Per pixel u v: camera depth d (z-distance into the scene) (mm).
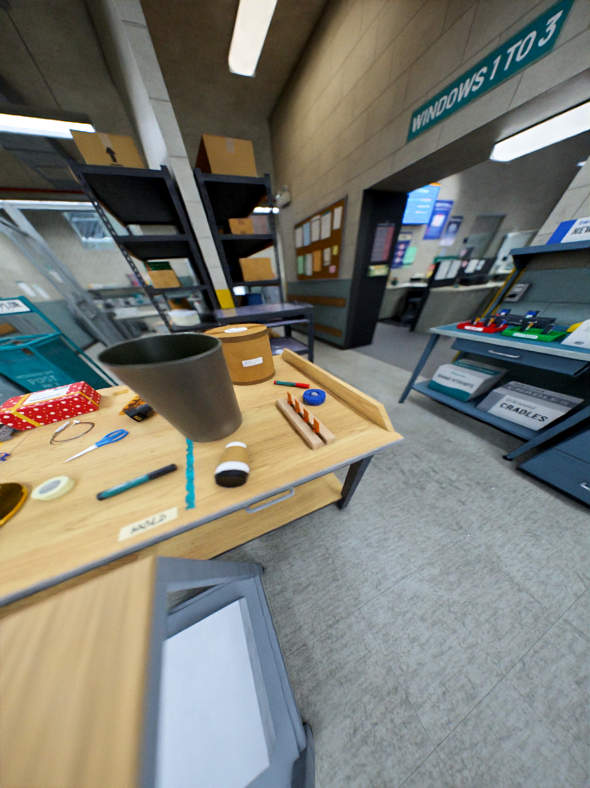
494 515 948
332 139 1886
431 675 588
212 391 359
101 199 1327
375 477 1167
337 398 622
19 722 171
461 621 673
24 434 571
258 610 643
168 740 426
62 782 149
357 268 2310
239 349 622
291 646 652
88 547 304
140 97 1081
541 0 835
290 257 3397
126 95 1523
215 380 350
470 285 3085
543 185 4541
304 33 1658
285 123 2305
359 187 1846
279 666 553
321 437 463
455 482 1106
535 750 488
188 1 1418
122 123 2401
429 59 1167
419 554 839
